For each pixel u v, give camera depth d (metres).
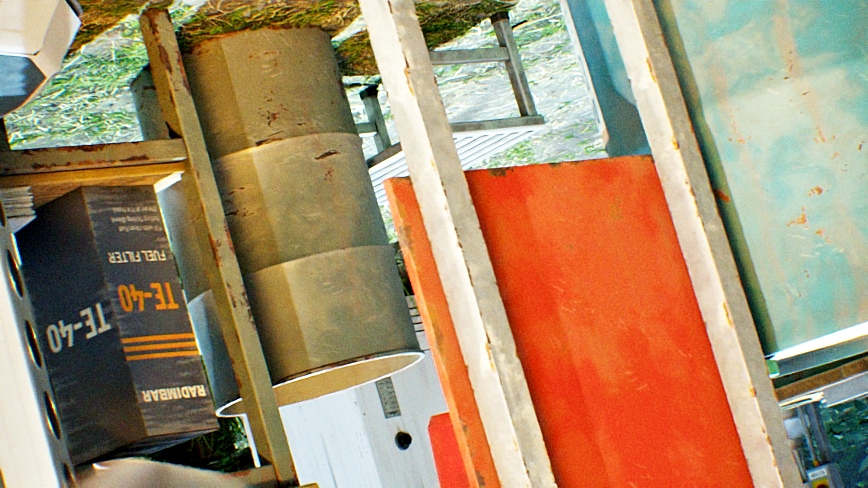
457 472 2.376
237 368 3.545
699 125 2.670
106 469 0.139
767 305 2.631
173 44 3.634
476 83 4.815
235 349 3.544
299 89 3.925
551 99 5.208
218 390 3.914
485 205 2.395
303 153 3.892
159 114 3.948
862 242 2.584
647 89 2.610
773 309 2.626
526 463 2.254
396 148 4.141
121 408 3.448
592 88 2.863
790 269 2.613
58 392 3.522
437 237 2.309
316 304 3.831
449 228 2.296
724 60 2.655
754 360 2.558
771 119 2.628
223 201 3.871
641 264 2.540
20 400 2.646
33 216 3.351
